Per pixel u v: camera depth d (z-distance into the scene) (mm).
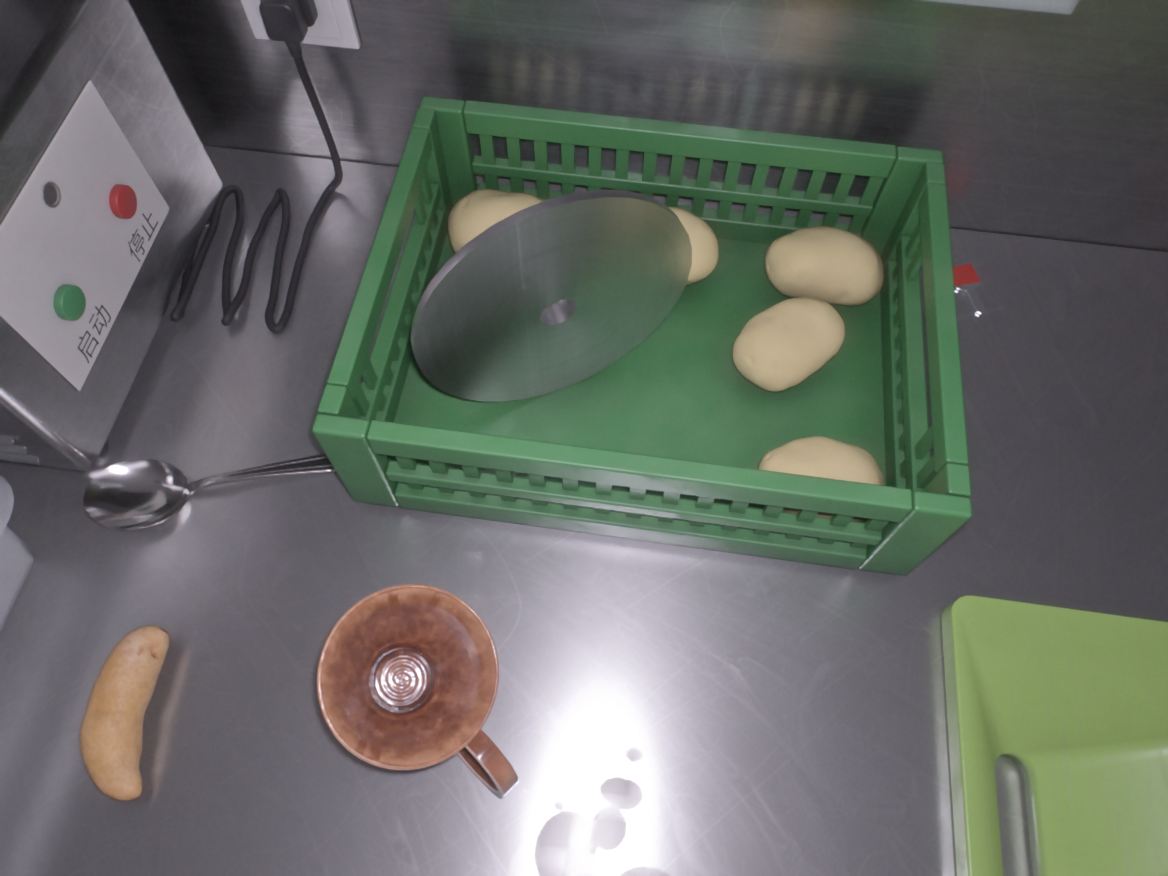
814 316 616
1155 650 547
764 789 525
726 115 669
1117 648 547
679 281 584
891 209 660
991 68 600
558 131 638
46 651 561
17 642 564
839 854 508
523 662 560
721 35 607
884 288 680
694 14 596
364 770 528
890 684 555
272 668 557
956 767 520
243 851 506
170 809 517
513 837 511
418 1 618
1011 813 519
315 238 729
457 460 513
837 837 512
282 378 663
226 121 752
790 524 537
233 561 592
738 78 637
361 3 626
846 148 618
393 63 670
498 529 604
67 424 569
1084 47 577
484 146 666
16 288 505
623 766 530
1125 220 707
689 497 604
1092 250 729
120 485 607
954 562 595
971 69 603
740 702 549
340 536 601
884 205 657
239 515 608
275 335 682
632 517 572
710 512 540
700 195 678
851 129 664
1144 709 529
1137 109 613
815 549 563
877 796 523
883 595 584
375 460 533
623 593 583
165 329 684
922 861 506
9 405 518
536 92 675
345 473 557
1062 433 645
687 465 496
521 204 662
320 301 698
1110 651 546
